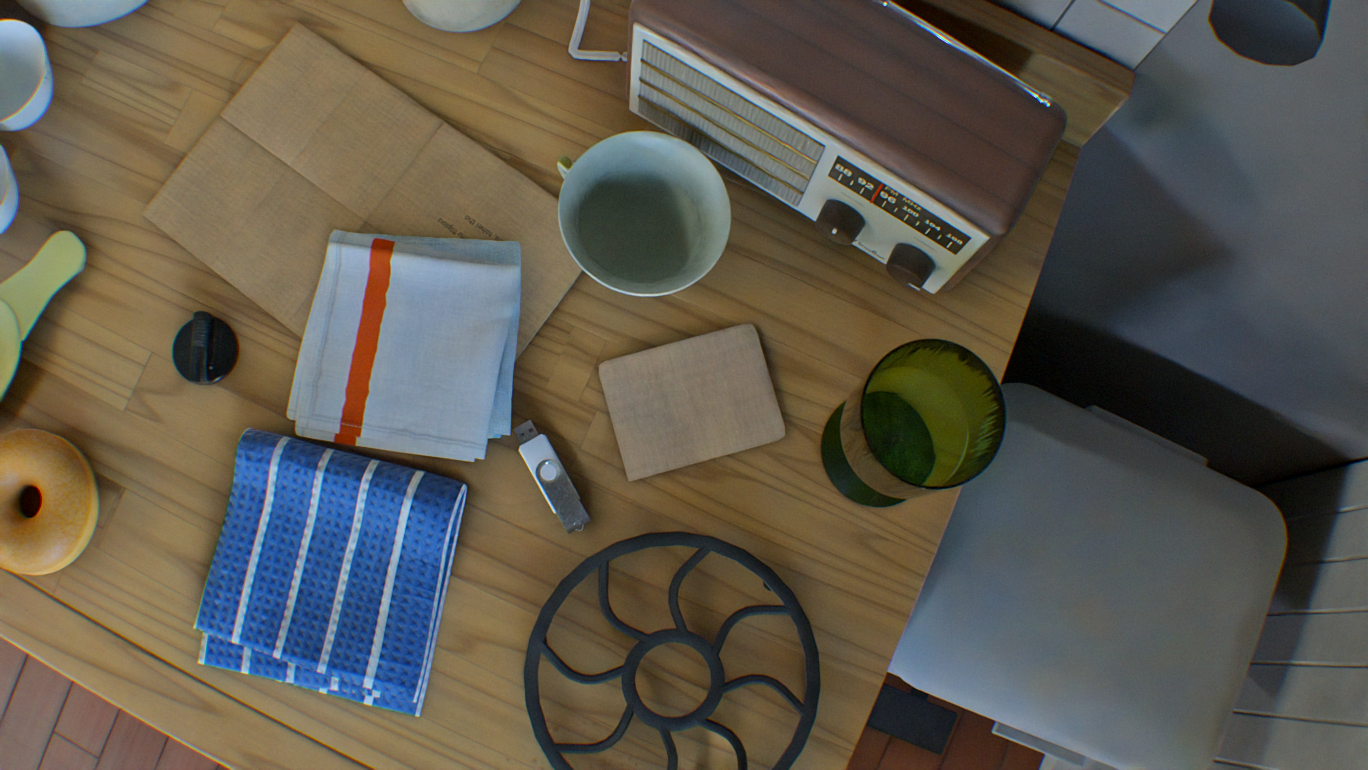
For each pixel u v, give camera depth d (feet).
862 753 5.294
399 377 2.468
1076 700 3.518
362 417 2.455
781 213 2.622
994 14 2.424
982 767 5.302
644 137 2.431
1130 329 3.767
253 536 2.385
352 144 2.594
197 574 2.405
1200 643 3.565
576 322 2.551
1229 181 2.681
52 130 2.584
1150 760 3.504
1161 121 2.593
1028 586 3.579
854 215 2.387
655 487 2.490
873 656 2.441
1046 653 3.540
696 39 2.183
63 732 5.114
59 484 2.295
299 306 2.516
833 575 2.471
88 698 5.156
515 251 2.541
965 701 3.549
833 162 2.254
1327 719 3.363
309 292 2.523
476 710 2.381
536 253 2.564
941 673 3.532
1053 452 3.666
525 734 2.377
